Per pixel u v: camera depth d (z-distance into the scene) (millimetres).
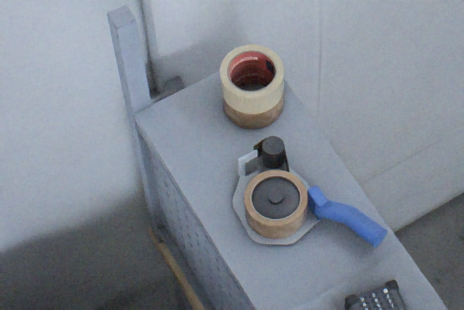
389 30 2556
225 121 2056
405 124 2954
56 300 2650
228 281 2050
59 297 2647
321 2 2326
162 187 2233
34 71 1996
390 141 2980
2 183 2188
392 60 2665
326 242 1925
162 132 2044
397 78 2744
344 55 2529
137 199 2505
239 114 2016
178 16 2105
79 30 1982
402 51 2659
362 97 2718
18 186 2225
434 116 3015
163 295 2935
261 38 2304
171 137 2039
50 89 2057
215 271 2123
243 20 2225
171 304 3002
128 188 2451
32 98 2048
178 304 2792
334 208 1903
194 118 2060
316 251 1916
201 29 2173
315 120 2676
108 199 2441
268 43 2331
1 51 1910
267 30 2295
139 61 1962
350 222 1894
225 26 2208
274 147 1955
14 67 1959
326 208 1905
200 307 2404
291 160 2012
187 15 2118
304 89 2544
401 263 1902
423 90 2867
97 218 2474
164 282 2882
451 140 3193
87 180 2342
